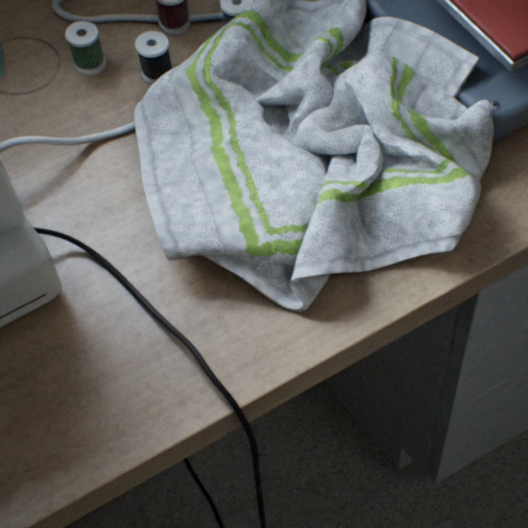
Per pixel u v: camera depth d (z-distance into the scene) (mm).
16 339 976
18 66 1100
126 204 1030
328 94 1012
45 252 924
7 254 914
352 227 974
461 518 1709
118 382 955
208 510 1727
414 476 1739
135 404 946
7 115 1076
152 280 995
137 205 1029
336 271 951
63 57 1103
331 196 960
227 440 1774
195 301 985
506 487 1727
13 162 1053
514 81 1024
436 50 1031
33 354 969
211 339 969
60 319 982
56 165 1050
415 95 1022
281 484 1741
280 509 1724
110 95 1082
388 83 995
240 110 1033
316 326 971
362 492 1731
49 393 953
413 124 986
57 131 1066
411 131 993
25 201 1035
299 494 1733
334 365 975
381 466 1748
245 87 1062
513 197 1019
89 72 1089
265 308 980
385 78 996
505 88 1021
